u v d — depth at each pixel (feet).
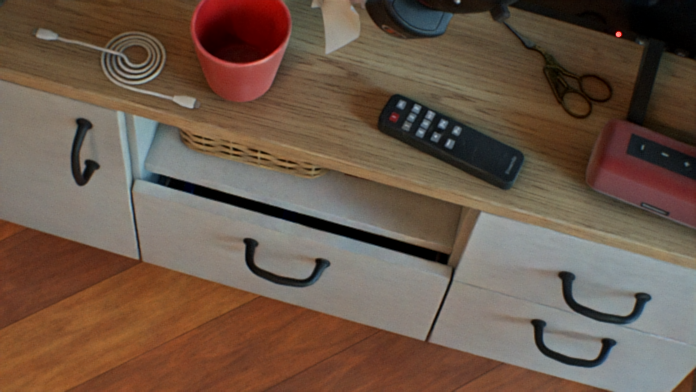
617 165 4.110
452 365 5.759
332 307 5.386
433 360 5.763
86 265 5.835
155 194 4.905
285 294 5.398
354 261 4.930
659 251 4.224
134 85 4.343
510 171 4.232
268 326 5.772
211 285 5.847
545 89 4.498
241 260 5.209
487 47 4.566
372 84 4.436
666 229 4.255
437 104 4.420
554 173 4.324
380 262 4.876
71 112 4.477
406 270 4.877
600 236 4.243
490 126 4.395
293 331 5.771
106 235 5.365
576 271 4.516
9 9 4.459
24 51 4.373
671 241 4.234
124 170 4.771
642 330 4.798
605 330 4.883
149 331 5.702
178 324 5.734
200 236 5.110
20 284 5.752
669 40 4.311
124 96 4.317
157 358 5.641
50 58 4.368
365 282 5.074
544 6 4.345
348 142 4.308
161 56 4.413
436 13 3.206
